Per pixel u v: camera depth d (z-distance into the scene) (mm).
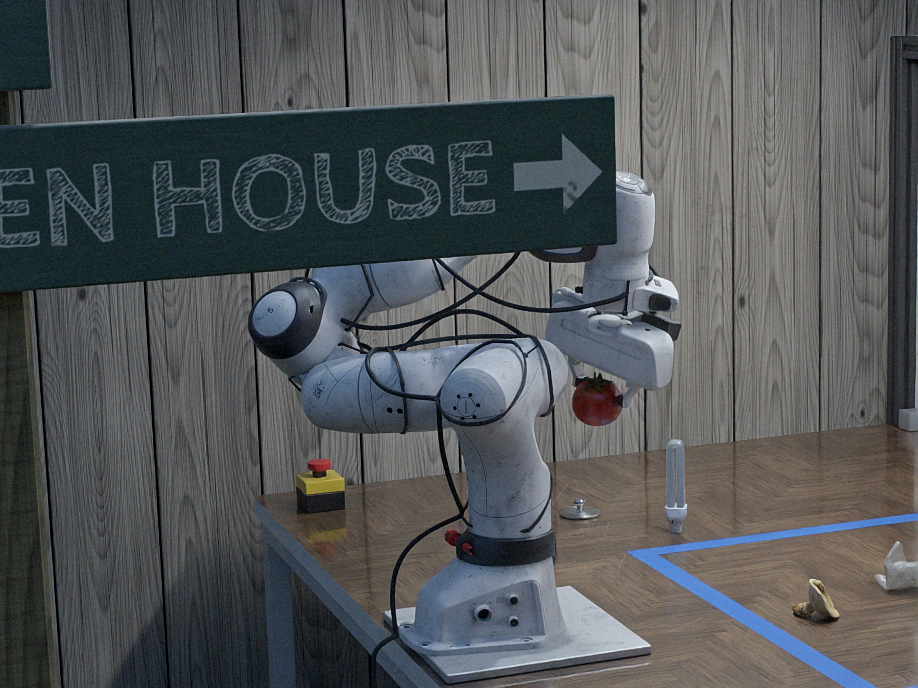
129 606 3549
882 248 3941
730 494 3384
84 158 1443
